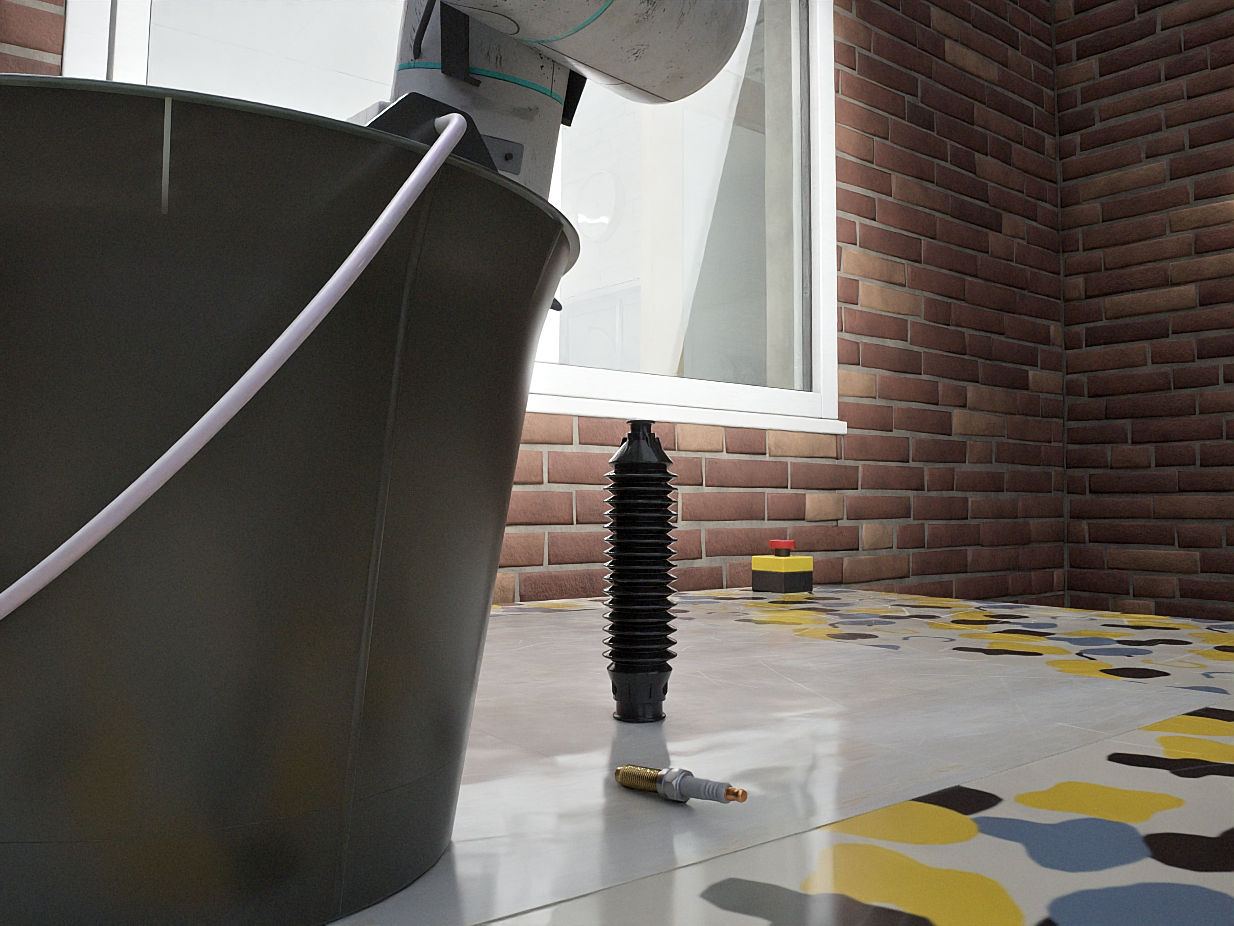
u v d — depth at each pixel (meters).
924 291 2.192
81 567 0.259
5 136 0.239
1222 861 0.365
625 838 0.397
